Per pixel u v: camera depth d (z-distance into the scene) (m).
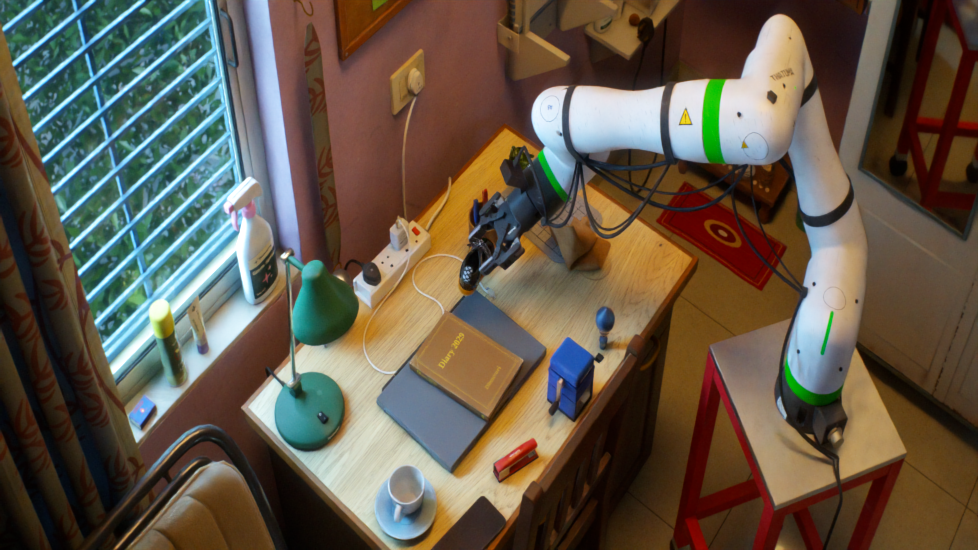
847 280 2.064
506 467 2.131
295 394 2.220
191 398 2.225
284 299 2.381
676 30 3.722
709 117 1.879
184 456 2.276
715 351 2.292
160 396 2.191
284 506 2.471
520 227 2.232
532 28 2.857
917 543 2.817
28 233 1.514
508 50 2.789
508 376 2.242
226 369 2.293
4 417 1.711
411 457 2.176
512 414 2.237
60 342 1.668
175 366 2.171
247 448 2.471
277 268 2.353
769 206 3.460
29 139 1.538
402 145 2.552
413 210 2.704
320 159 2.241
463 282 2.268
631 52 3.049
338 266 2.515
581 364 2.165
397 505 2.044
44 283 1.581
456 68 2.623
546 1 2.765
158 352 2.216
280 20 2.028
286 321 2.419
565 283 2.442
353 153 2.397
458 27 2.562
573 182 2.132
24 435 1.669
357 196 2.474
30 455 1.701
